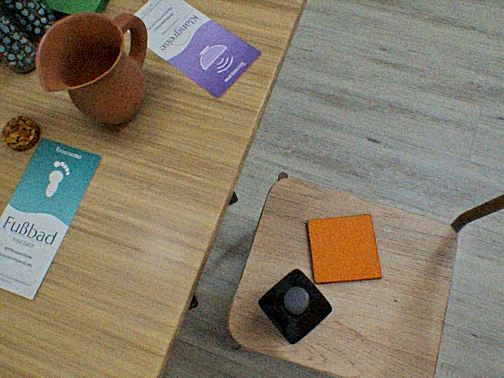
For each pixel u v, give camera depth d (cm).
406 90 142.8
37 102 64.4
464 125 137.2
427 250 80.8
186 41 65.8
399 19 152.1
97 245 56.4
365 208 84.4
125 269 55.0
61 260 56.1
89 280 55.0
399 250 81.2
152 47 65.9
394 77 144.8
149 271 54.7
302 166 137.1
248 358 119.8
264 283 81.2
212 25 66.4
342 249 80.5
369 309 78.2
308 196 86.1
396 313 77.6
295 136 140.6
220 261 129.3
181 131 60.8
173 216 56.8
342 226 81.9
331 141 139.0
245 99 61.7
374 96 143.1
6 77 66.3
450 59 145.3
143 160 59.9
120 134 61.5
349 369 75.3
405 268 80.1
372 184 133.3
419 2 153.7
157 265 54.9
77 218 57.8
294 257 82.4
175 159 59.5
